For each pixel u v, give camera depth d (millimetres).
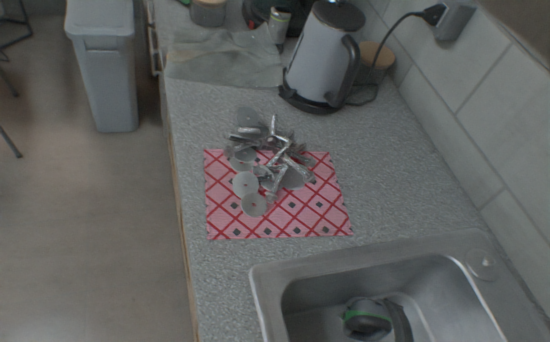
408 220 769
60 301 1388
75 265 1477
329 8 791
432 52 912
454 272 738
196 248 644
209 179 734
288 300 709
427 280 794
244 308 597
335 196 767
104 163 1793
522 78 702
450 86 868
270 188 746
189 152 770
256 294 611
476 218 807
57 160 1754
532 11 674
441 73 891
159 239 1609
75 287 1427
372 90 1021
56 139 1825
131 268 1511
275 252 668
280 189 751
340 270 670
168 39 988
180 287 1501
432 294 796
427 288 804
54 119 1897
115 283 1464
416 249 726
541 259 698
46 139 1814
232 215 694
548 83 658
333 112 925
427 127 951
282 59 1030
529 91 692
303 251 680
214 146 792
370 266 690
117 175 1765
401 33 1014
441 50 885
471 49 805
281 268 648
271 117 880
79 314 1373
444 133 898
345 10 797
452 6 779
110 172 1768
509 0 713
